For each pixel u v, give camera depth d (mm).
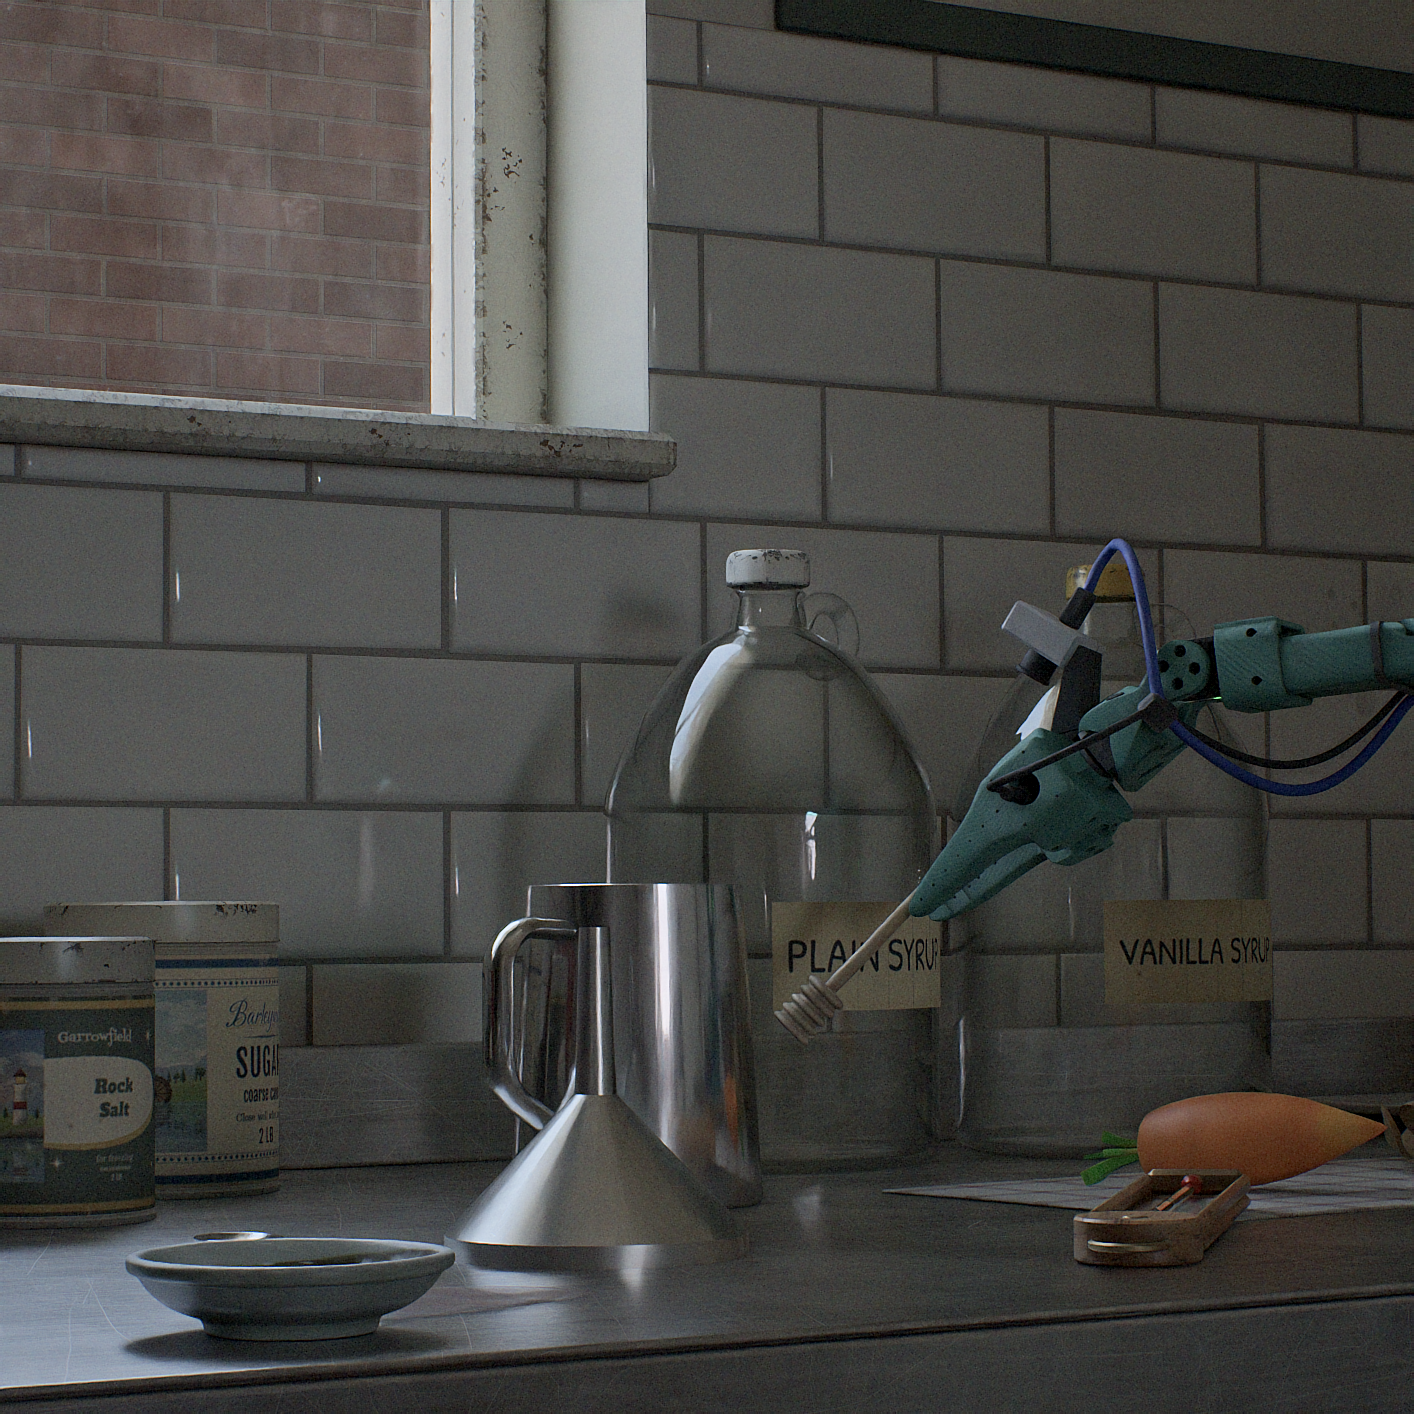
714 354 1943
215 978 1603
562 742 1885
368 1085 1801
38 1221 1438
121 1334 1068
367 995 1820
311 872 1808
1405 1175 1664
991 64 2047
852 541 1982
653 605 1916
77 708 1750
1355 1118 1550
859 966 1632
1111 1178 1657
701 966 1520
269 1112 1627
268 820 1798
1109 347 2078
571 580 1892
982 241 2037
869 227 1998
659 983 1511
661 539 1921
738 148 1958
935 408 2014
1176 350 2103
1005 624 1644
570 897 1522
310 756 1813
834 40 1995
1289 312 2148
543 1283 1212
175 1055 1593
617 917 1513
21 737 1737
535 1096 1525
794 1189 1627
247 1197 1602
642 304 1931
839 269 1987
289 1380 990
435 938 1842
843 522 1981
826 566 1972
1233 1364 1153
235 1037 1608
